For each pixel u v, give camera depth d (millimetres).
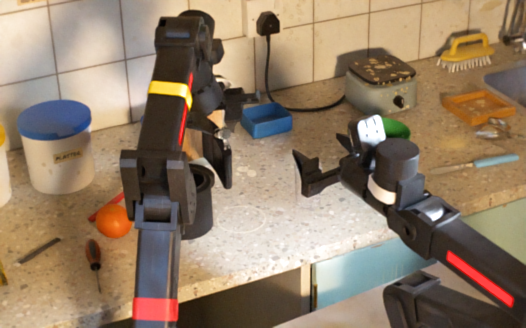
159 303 1145
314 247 1520
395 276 1641
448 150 1802
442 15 2178
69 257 1506
